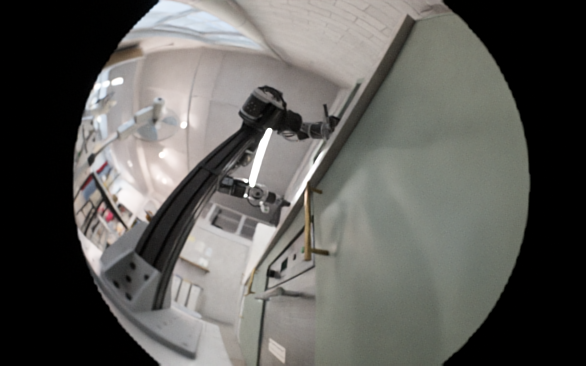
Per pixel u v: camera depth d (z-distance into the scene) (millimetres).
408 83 141
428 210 90
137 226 103
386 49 171
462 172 62
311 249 211
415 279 73
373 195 173
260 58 2349
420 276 70
